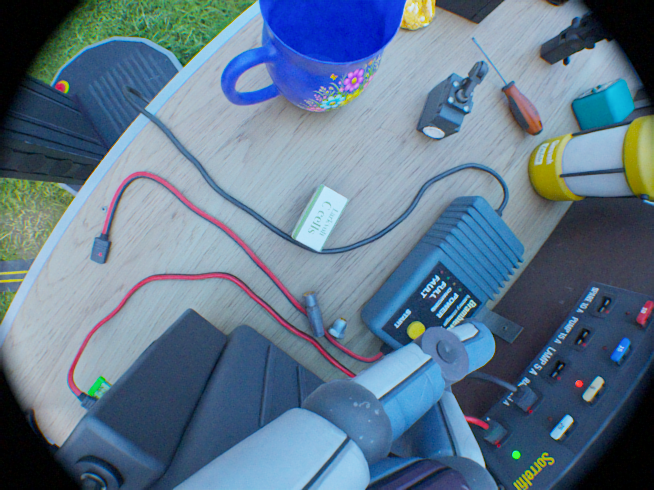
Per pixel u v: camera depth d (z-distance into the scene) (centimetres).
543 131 31.4
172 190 25.3
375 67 18.9
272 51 16.7
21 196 82.1
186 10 83.7
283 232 27.6
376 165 28.6
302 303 29.3
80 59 60.4
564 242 30.5
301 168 27.4
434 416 5.5
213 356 20.9
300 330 29.5
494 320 31.5
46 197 84.5
